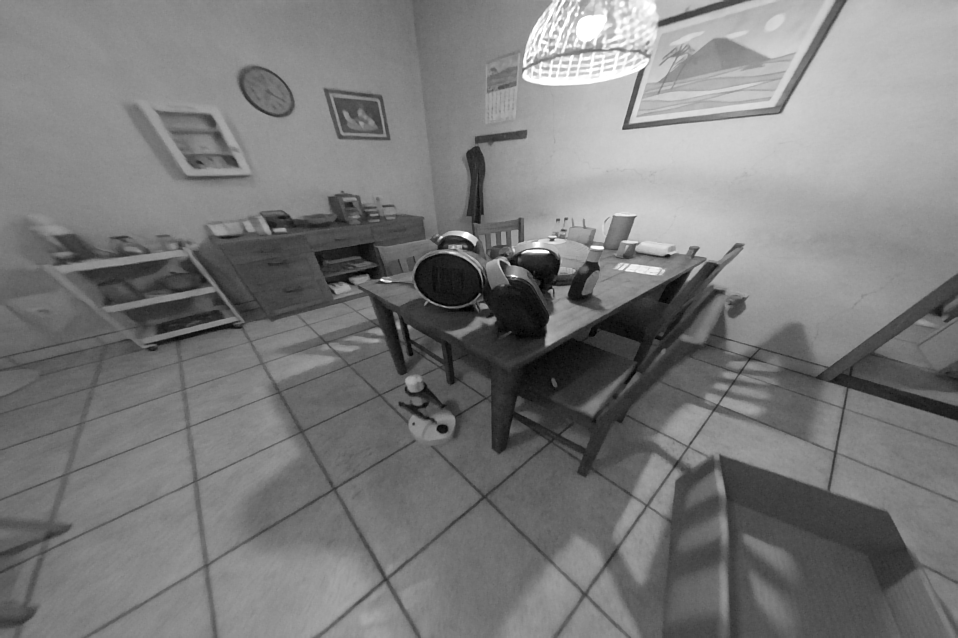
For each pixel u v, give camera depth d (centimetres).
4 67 134.4
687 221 162.2
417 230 270.0
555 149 192.9
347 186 250.7
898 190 110.5
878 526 78.6
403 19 213.3
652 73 141.0
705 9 119.5
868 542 83.4
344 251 276.4
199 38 163.1
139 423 141.3
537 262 92.2
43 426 141.2
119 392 162.3
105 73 151.1
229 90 180.2
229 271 231.3
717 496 79.5
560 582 83.0
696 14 121.8
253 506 104.4
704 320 66.5
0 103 138.4
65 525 98.7
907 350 177.6
